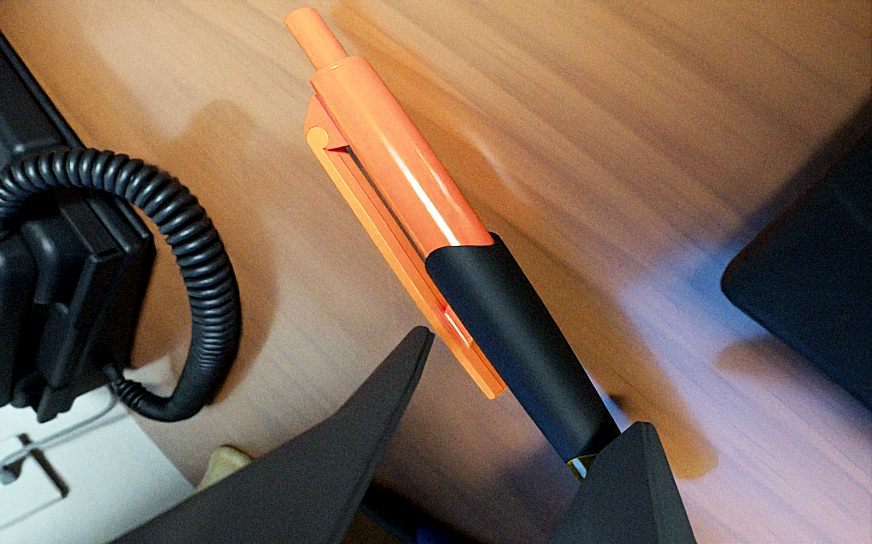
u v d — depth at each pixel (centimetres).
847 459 10.5
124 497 45.1
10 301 24.7
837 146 8.3
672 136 9.9
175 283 26.6
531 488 17.1
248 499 6.6
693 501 13.4
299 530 6.5
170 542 5.8
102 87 22.5
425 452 19.9
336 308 19.0
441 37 11.8
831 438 10.5
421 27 12.0
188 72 18.1
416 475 21.1
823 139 8.4
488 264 12.5
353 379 20.5
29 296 25.4
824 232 6.8
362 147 12.7
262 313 22.4
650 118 10.0
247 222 20.0
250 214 19.6
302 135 16.0
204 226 20.8
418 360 9.8
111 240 23.9
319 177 16.4
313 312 20.0
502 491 18.2
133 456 47.2
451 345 13.6
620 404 13.5
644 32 9.3
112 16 19.5
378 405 8.6
